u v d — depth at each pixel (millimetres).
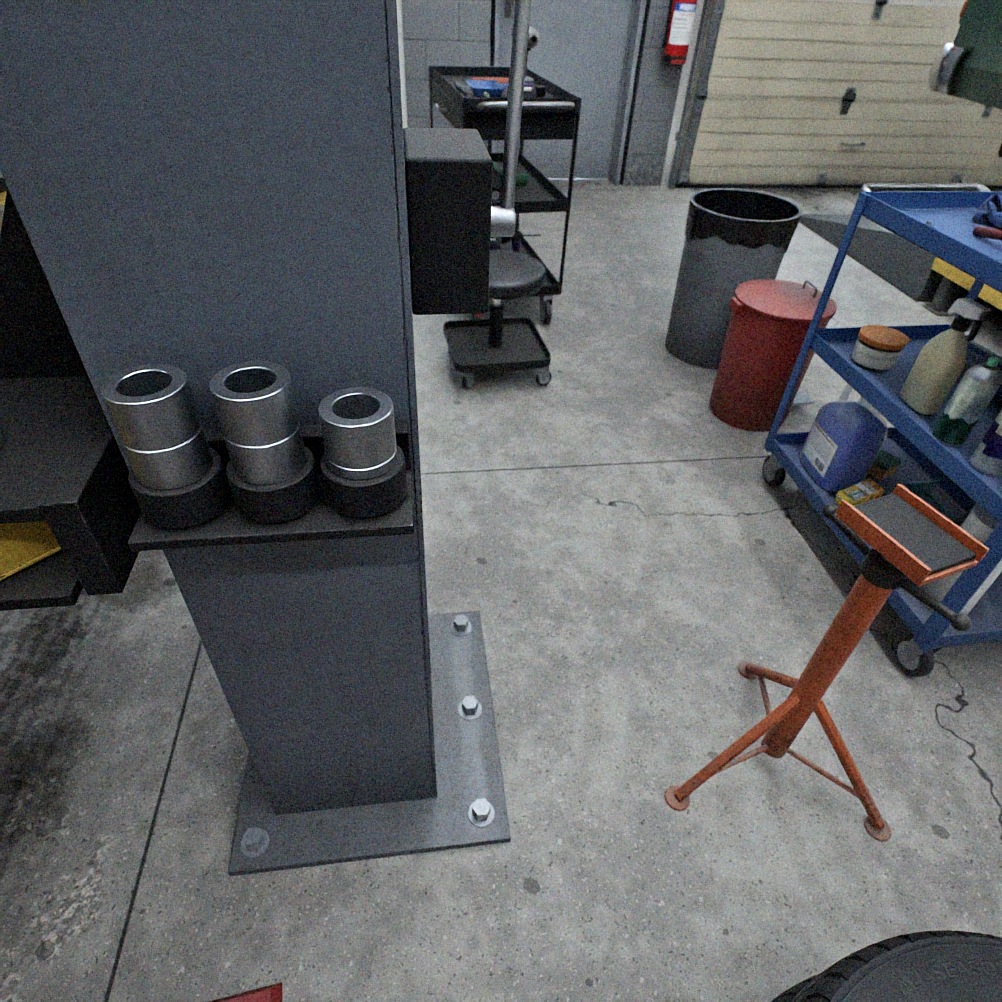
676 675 1484
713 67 4136
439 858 1167
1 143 468
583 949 1069
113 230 515
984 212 1457
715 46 4064
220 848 1166
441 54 3956
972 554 875
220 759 1291
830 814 1255
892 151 4633
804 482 1779
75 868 1132
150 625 1533
